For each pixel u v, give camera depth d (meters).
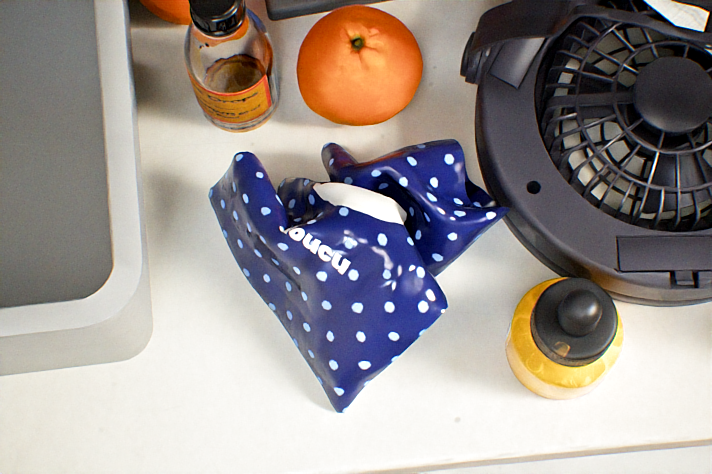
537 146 0.657
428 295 0.624
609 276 0.642
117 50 0.556
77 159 0.697
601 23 0.695
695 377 0.670
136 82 0.713
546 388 0.645
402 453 0.661
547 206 0.649
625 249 0.643
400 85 0.671
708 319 0.678
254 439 0.664
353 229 0.622
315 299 0.639
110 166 0.542
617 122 0.656
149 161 0.701
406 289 0.623
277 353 0.675
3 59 0.711
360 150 0.702
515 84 0.665
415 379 0.671
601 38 0.667
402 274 0.622
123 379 0.672
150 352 0.675
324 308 0.637
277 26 0.721
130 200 0.539
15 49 0.713
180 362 0.674
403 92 0.675
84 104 0.705
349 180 0.643
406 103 0.685
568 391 0.642
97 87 0.707
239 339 0.677
